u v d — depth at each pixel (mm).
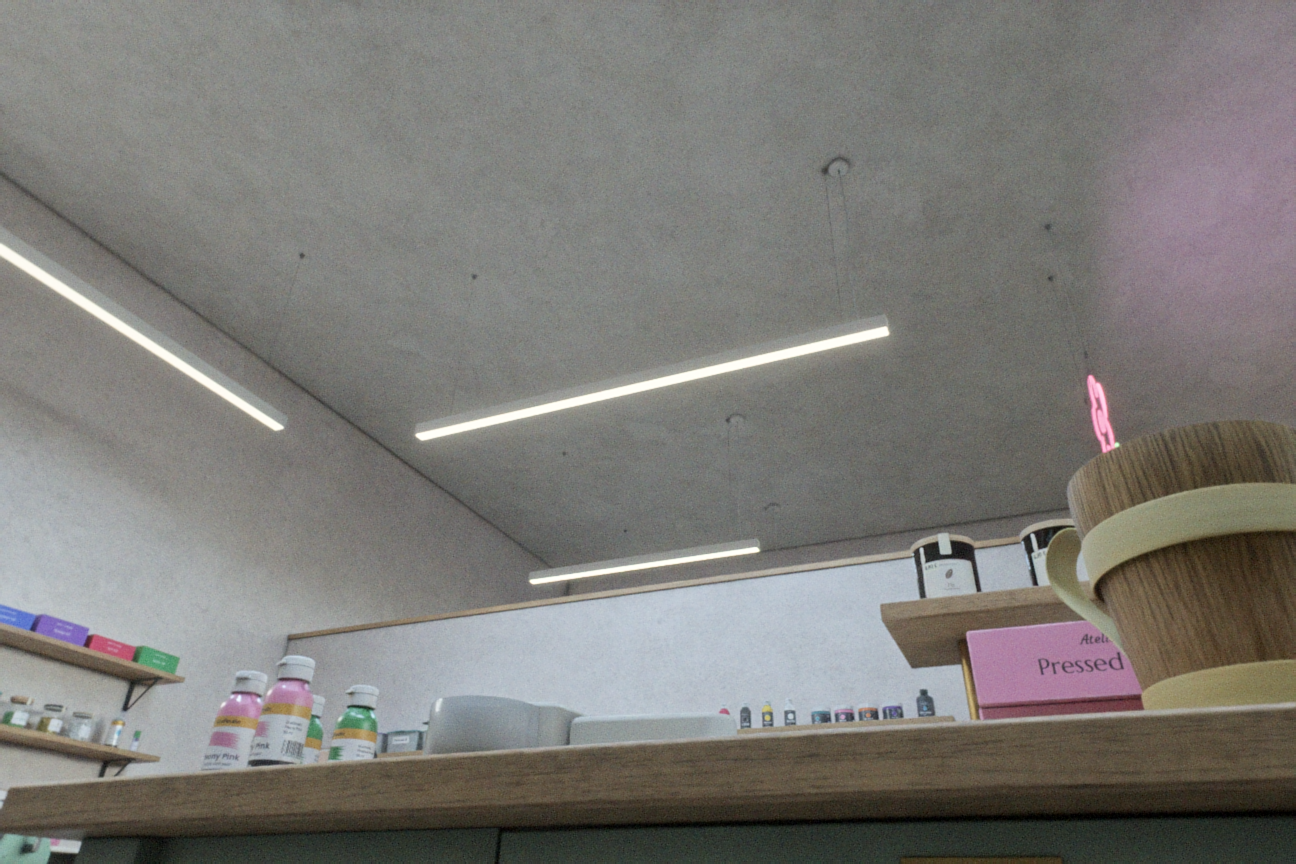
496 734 519
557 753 453
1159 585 422
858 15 3025
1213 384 4910
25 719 3312
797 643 3530
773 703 3449
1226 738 340
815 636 3514
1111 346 4628
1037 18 3022
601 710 3742
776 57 3174
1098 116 3366
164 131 3544
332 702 4375
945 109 3353
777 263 4128
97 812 567
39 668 3518
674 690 3649
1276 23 3023
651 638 3814
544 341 4713
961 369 4843
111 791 571
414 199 3829
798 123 3425
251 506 4657
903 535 6720
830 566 3624
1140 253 4013
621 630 3896
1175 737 347
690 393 5122
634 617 3901
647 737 530
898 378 4934
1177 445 434
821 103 3341
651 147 3545
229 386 3567
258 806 516
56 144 3620
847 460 5779
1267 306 4317
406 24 3099
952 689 3202
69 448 3803
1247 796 344
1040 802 374
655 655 3765
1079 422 5294
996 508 6346
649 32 3100
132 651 3710
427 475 6120
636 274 4221
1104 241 3951
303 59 3234
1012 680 561
